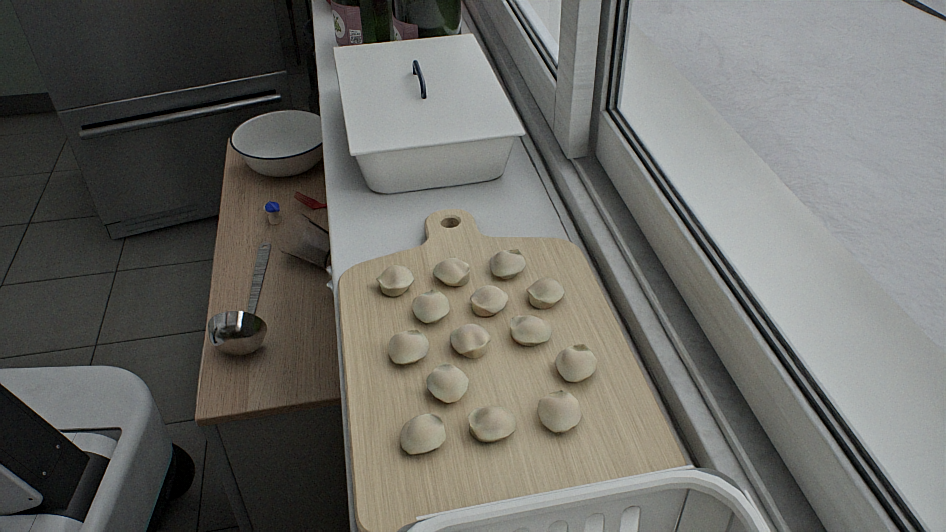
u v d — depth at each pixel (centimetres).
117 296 212.7
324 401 110.4
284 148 163.9
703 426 52.3
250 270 133.2
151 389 185.9
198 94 210.0
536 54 84.8
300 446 116.1
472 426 52.0
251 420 110.6
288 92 219.8
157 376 189.1
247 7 201.9
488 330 60.8
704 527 41.1
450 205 77.3
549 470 50.5
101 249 229.5
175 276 219.0
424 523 37.1
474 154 76.7
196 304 209.5
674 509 40.9
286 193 151.8
